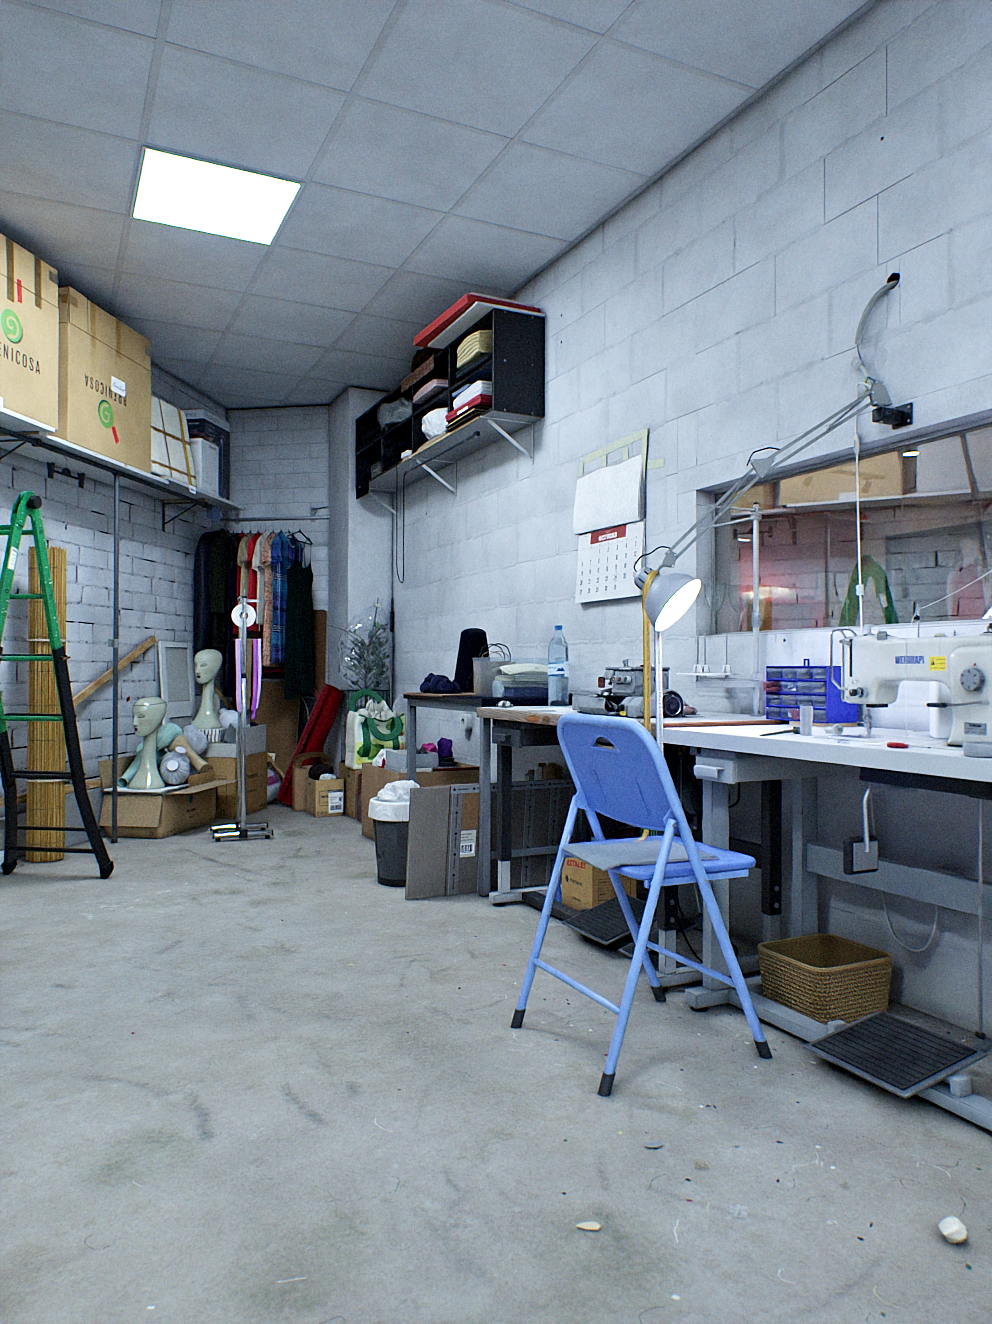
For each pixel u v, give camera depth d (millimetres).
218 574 6070
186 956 2937
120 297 4736
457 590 5303
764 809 2817
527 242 4117
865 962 2378
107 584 5281
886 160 2600
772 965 2464
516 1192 1615
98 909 3508
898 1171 1685
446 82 2995
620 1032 2000
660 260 3561
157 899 3662
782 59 2880
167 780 5123
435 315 4967
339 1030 2338
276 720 6533
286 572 6185
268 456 6691
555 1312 1314
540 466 4417
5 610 3502
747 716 2945
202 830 5230
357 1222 1526
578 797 2435
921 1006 2478
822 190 2815
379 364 5767
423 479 5795
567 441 4189
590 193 3691
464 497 5224
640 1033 2323
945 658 1924
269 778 6203
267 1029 2343
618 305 3820
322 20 2710
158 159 3441
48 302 4177
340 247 4170
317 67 2923
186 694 6106
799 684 2688
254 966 2840
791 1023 2287
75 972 2780
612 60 2887
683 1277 1390
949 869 2405
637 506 3639
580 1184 1641
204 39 2795
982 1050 1986
